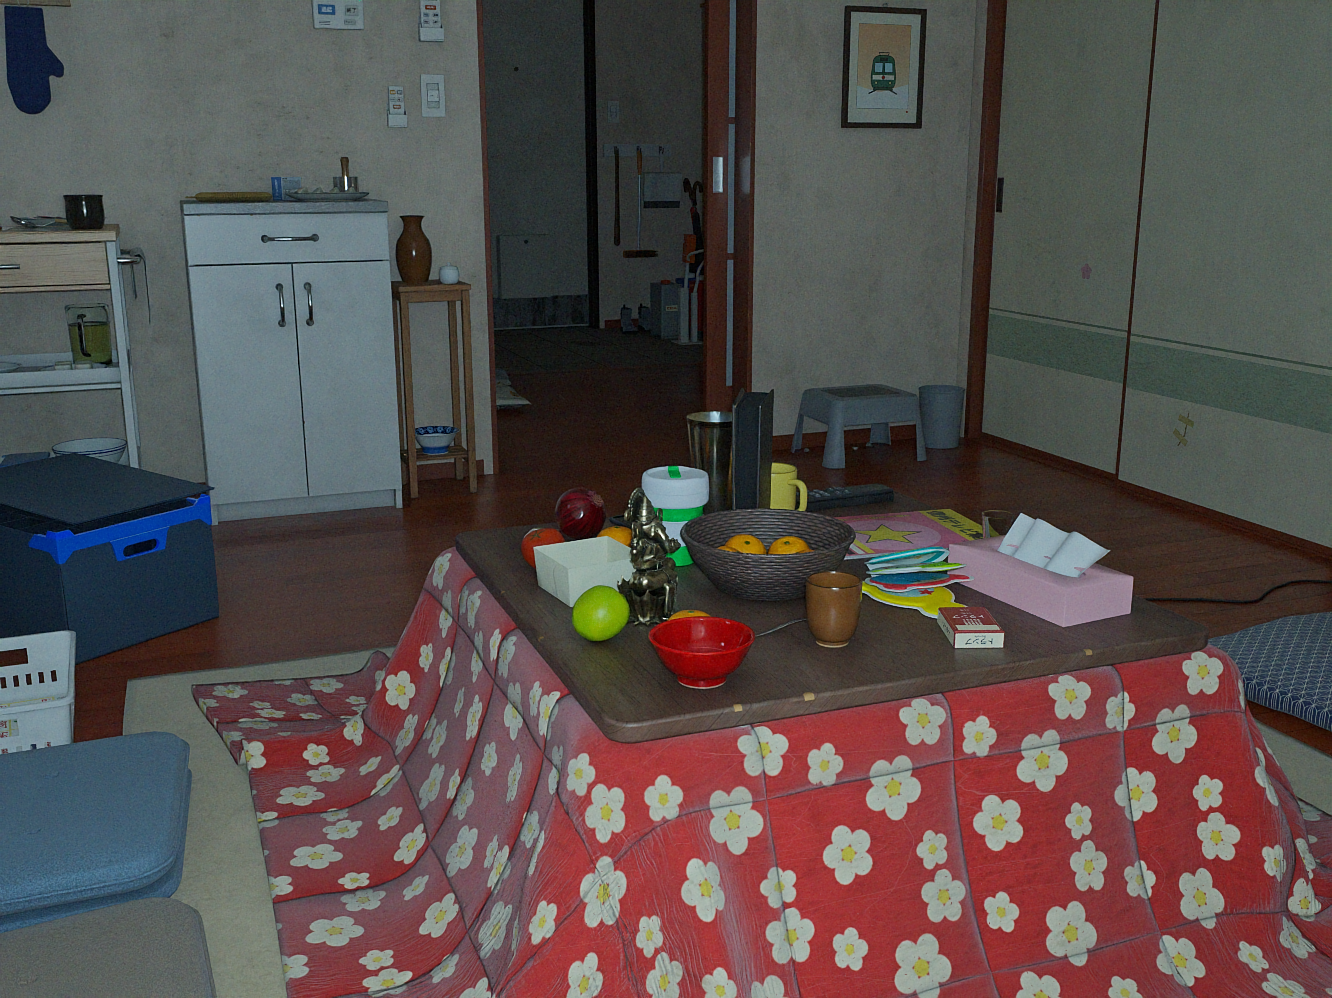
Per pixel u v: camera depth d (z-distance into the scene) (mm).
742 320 4406
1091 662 1572
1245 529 3503
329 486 3652
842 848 1441
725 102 4301
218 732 2240
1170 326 3703
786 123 4256
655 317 7464
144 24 3531
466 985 1481
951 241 4577
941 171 4499
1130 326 3855
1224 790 1607
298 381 3556
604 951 1361
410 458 3834
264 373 3519
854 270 4468
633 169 7729
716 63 4260
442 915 1613
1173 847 1587
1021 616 1687
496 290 7679
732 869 1389
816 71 4251
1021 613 1699
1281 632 2565
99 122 3547
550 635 1624
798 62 4222
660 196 7770
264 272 3460
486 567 1899
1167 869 1577
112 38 3512
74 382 3289
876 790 1460
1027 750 1526
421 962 1560
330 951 1590
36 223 3394
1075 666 1565
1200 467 3644
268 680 2423
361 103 3775
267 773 2047
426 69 3818
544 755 1516
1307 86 3194
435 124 3863
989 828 1510
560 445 4594
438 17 3770
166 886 1704
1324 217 3182
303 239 3434
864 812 1454
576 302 7868
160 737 2018
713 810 1384
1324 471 3251
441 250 3954
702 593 1781
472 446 3896
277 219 3441
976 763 1509
